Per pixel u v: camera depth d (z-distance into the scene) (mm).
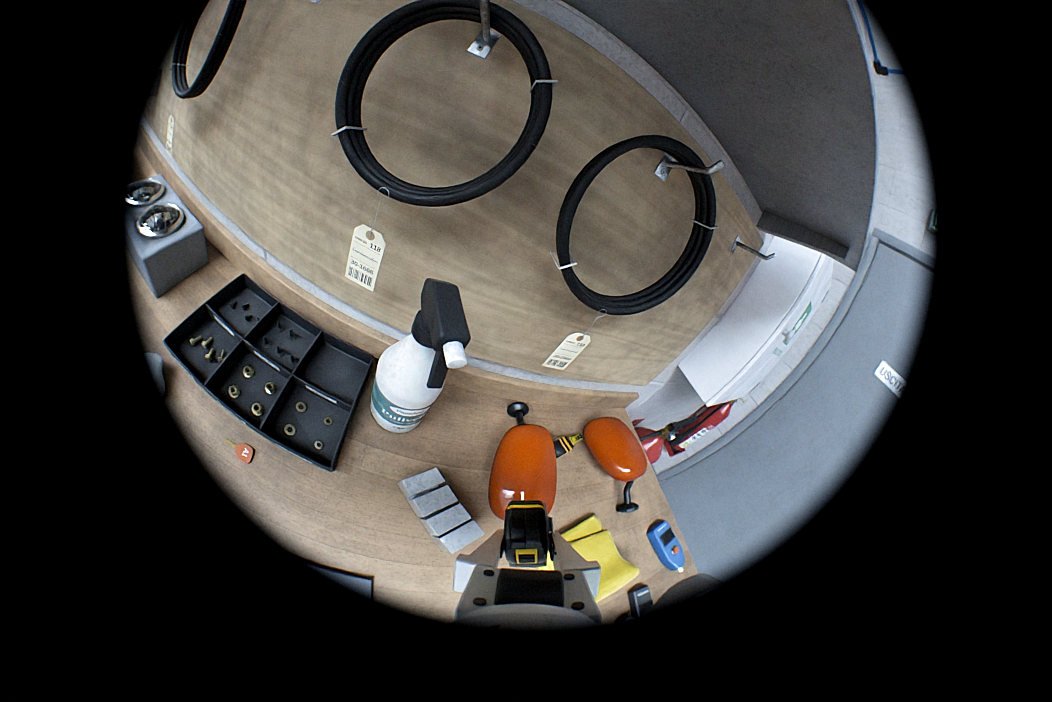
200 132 113
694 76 189
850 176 88
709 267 347
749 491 309
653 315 364
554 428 366
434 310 168
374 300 279
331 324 279
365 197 229
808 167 144
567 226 217
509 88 213
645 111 237
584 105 228
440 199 191
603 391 455
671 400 605
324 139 195
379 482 140
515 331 328
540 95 177
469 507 163
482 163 238
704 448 675
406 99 200
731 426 645
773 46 79
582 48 203
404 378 186
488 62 199
